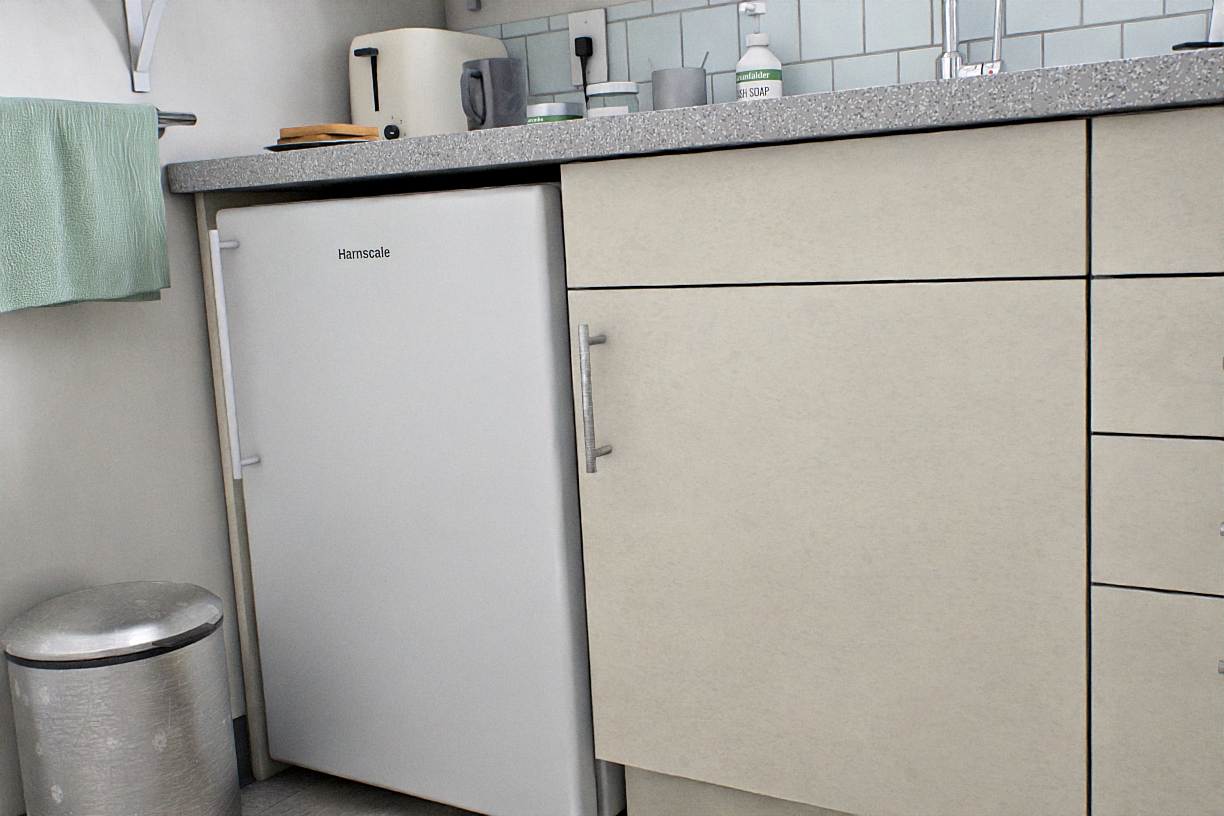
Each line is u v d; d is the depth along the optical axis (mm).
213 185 1709
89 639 1432
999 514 1238
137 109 1621
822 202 1287
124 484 1717
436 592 1648
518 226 1488
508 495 1558
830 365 1310
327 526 1739
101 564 1691
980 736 1284
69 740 1440
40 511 1615
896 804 1346
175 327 1777
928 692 1307
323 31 1991
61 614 1482
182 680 1482
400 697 1713
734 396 1376
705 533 1422
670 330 1406
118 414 1705
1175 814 1192
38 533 1614
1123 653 1195
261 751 1905
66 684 1430
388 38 1905
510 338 1519
